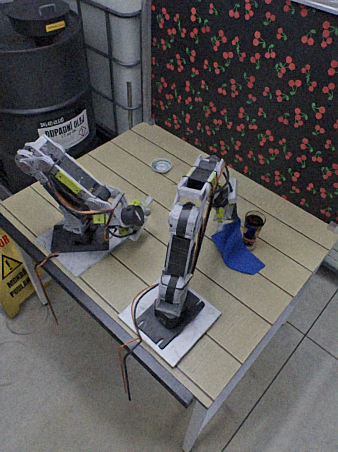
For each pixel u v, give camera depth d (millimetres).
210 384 1059
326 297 2173
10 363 1836
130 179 1618
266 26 1223
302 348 1959
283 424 1710
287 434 1683
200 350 1124
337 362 1917
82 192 1120
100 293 1238
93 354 1886
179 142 1812
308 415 1740
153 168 1638
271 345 1962
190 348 1117
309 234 1455
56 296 2095
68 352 1887
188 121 1725
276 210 1534
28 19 1417
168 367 1086
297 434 1685
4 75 1590
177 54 1549
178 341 1123
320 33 1120
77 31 1662
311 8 1098
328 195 1420
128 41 1862
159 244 1387
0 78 1602
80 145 2021
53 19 1446
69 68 1706
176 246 998
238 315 1208
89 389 1773
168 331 1132
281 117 1374
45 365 1838
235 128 1554
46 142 1103
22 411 1695
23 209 1472
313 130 1314
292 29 1170
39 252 1341
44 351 1884
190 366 1091
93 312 1194
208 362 1101
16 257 1907
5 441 1613
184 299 1114
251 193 1595
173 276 1054
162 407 1735
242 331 1171
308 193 1480
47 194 1533
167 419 1702
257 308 1228
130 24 1805
